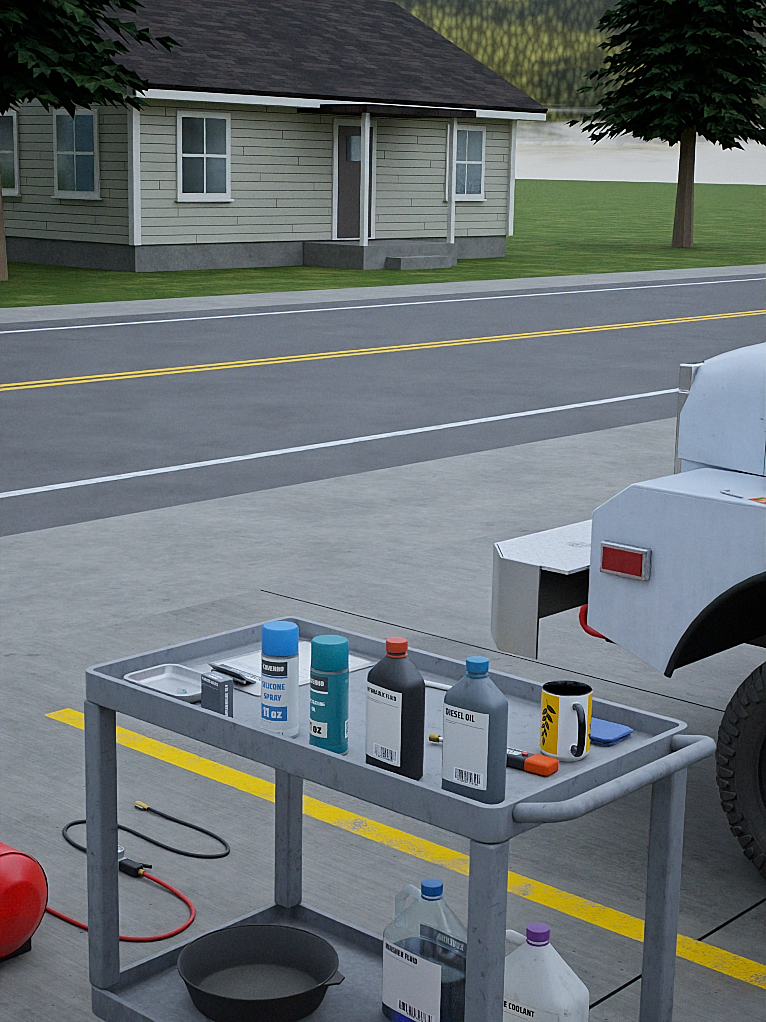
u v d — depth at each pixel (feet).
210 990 10.848
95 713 10.210
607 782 8.394
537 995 9.618
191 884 13.667
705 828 15.053
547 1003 9.583
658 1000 9.686
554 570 14.227
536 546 15.025
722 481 14.039
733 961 12.514
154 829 14.780
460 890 13.655
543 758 9.003
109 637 20.728
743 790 13.569
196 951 10.983
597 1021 11.593
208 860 14.145
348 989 10.931
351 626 21.444
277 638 9.297
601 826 15.051
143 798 15.496
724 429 14.587
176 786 15.811
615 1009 11.764
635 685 19.213
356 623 21.590
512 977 9.731
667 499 13.655
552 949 9.745
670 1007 9.770
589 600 14.335
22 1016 11.504
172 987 10.911
